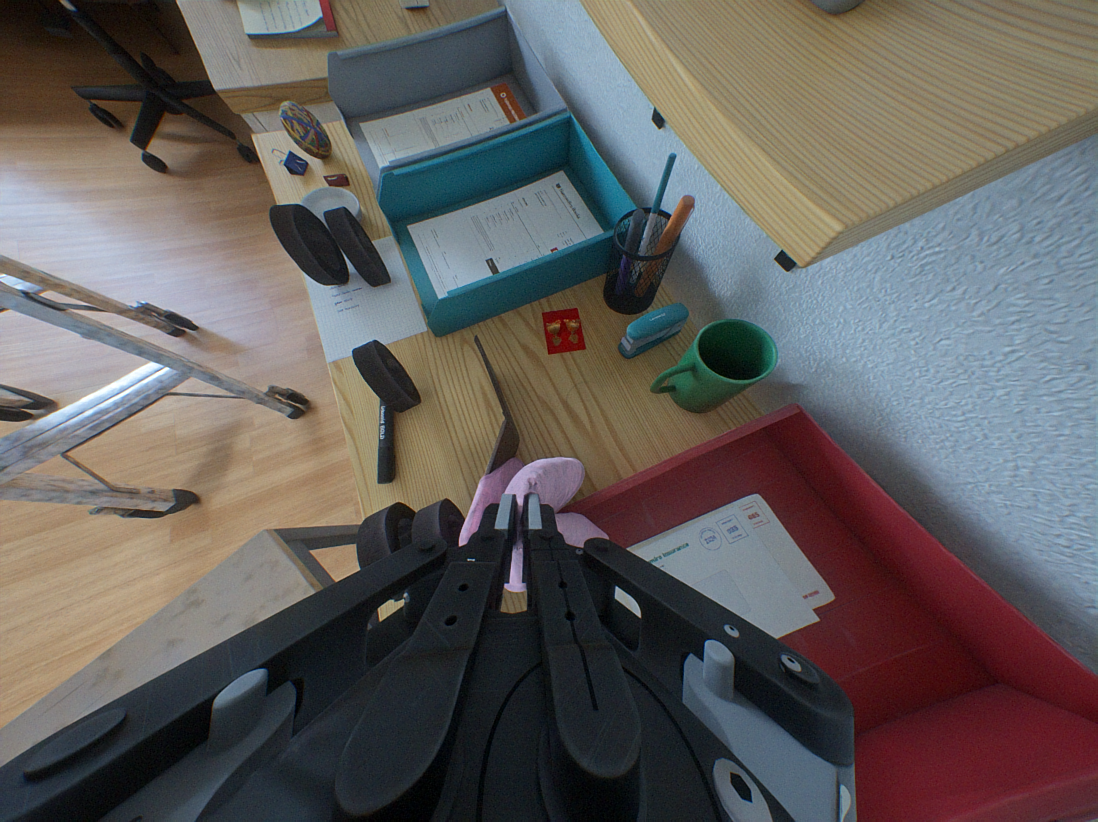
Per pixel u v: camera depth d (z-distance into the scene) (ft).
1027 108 0.443
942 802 0.783
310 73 2.001
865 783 0.836
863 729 0.926
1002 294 0.747
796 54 0.519
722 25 0.556
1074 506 0.814
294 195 1.789
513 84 2.048
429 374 1.379
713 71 0.526
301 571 1.559
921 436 0.945
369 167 1.841
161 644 1.494
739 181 0.499
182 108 5.324
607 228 1.629
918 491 1.017
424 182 1.600
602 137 1.701
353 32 2.119
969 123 0.445
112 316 4.508
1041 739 0.846
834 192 0.429
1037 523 0.867
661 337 1.366
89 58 6.161
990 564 0.978
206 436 3.888
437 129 1.936
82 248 4.887
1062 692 0.870
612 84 1.512
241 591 1.539
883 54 0.500
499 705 0.169
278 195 1.788
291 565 1.563
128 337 2.892
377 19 2.157
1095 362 0.710
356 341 1.453
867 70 0.494
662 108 0.586
